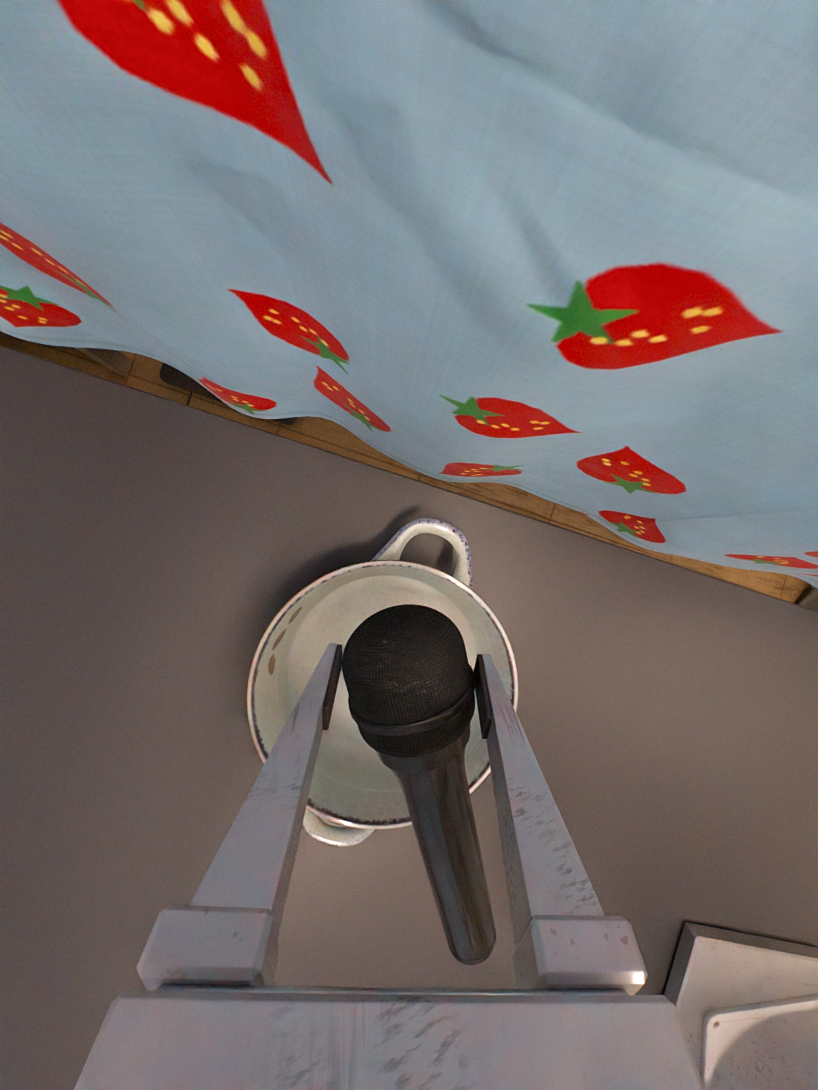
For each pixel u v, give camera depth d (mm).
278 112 76
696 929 333
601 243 71
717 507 210
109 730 287
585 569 329
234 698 297
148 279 140
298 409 286
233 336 182
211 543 295
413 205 78
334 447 1007
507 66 51
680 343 96
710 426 143
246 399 259
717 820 343
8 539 279
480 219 75
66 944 283
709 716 342
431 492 314
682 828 340
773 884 350
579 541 328
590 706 330
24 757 280
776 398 117
